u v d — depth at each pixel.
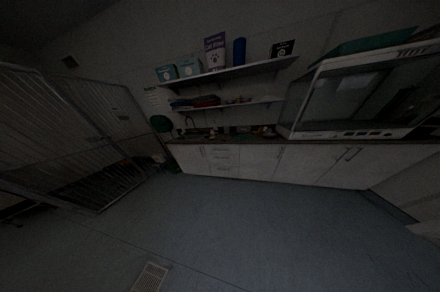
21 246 0.934
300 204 1.070
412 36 0.532
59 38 1.162
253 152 1.061
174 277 0.669
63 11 0.898
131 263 0.754
